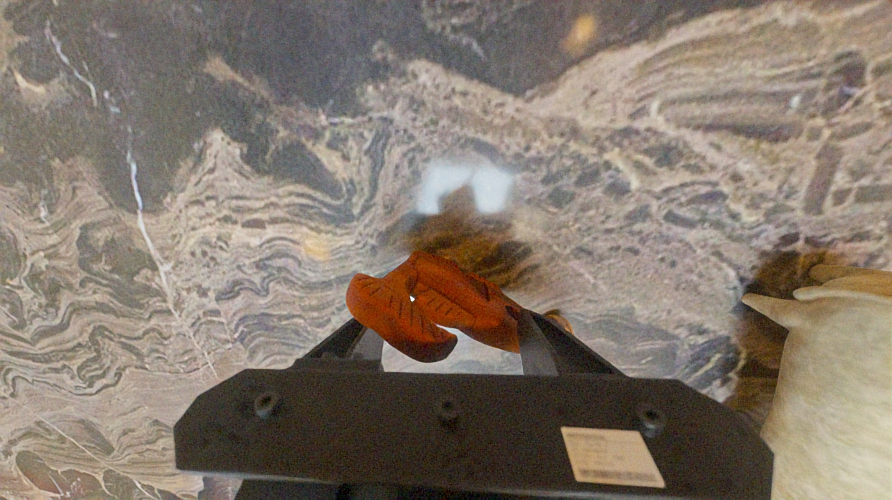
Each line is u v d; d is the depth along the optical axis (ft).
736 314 0.564
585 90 0.482
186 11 0.532
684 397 0.179
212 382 0.841
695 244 0.534
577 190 0.533
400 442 0.166
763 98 0.452
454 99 0.515
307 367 0.225
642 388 0.185
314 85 0.541
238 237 0.671
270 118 0.572
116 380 0.900
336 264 0.656
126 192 0.676
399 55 0.505
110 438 1.006
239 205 0.644
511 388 0.190
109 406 0.948
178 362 0.834
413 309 0.357
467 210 0.574
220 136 0.599
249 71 0.550
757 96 0.452
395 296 0.364
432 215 0.588
